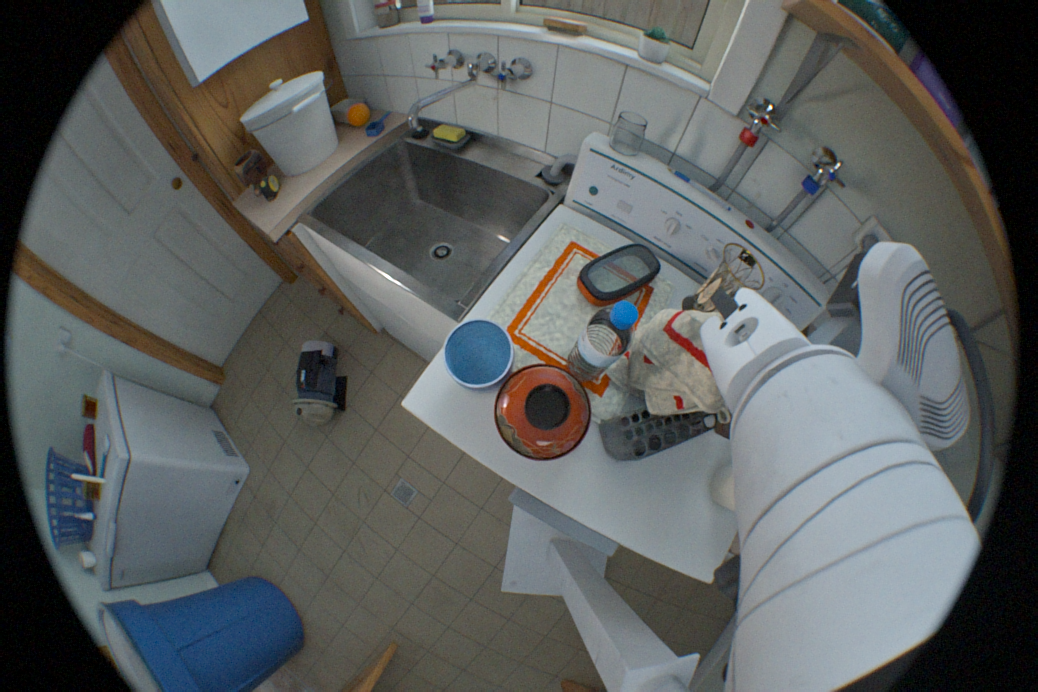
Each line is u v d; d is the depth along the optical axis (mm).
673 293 495
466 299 545
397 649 900
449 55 492
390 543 1106
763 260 413
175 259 787
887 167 160
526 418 330
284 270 1442
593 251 514
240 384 1316
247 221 1043
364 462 1229
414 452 1259
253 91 450
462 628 973
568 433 327
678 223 468
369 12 444
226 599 598
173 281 828
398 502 1177
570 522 366
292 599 929
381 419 1303
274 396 1308
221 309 1196
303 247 712
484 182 746
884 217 223
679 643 908
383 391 1349
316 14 399
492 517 1174
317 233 610
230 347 1362
